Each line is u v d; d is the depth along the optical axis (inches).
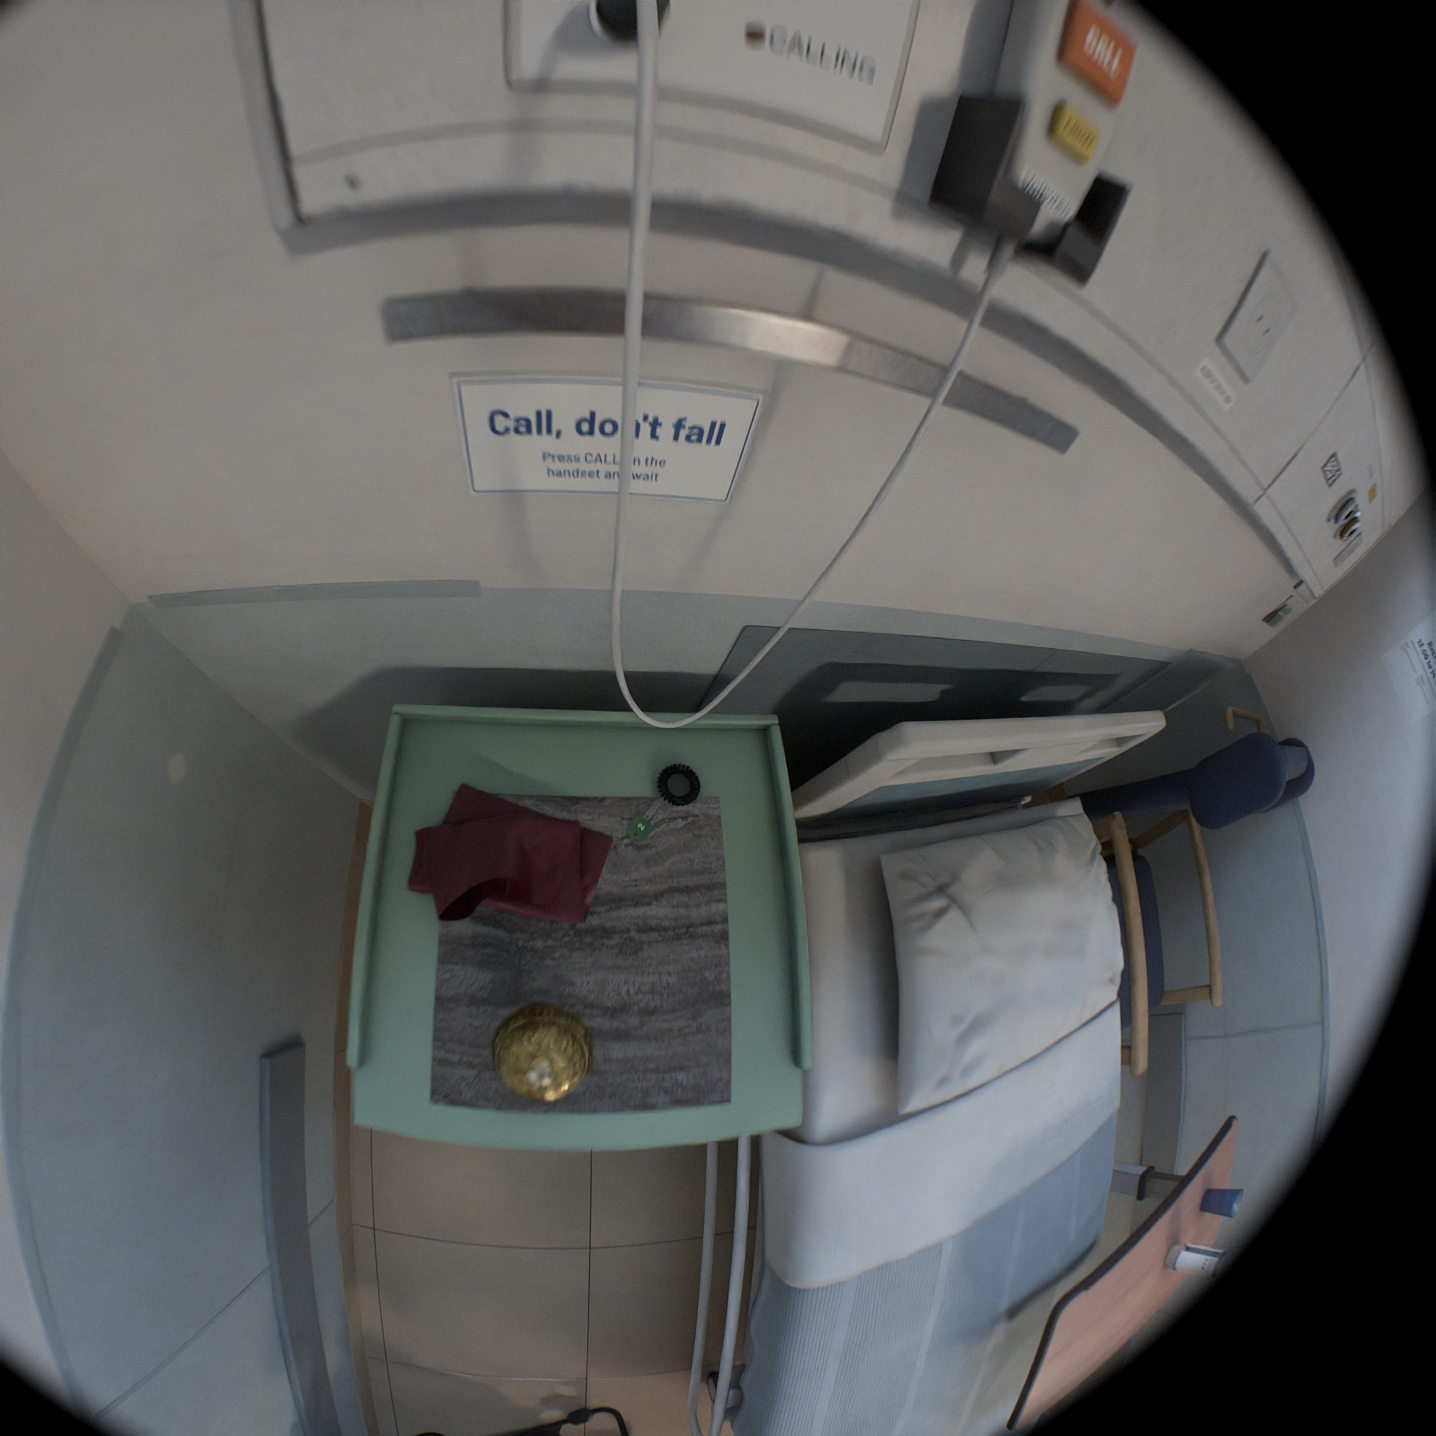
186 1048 16.91
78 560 13.81
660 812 19.00
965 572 15.64
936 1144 14.47
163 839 19.39
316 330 8.74
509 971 15.62
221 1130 16.75
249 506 13.55
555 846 17.41
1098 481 10.00
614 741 20.66
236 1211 14.06
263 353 8.98
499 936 16.31
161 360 8.31
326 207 4.62
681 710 27.42
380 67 2.71
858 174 3.83
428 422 11.53
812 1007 21.32
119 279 5.90
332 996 36.48
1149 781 22.52
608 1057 13.95
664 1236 26.86
